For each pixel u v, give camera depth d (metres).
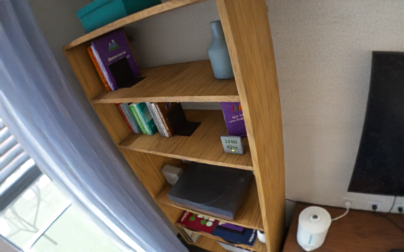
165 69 1.045
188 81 0.797
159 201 1.401
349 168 1.048
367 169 0.912
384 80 0.648
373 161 0.870
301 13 0.714
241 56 0.534
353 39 0.680
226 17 0.461
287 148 1.165
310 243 1.034
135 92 0.858
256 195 1.238
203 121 1.107
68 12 0.920
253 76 0.621
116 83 0.973
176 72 0.945
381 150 0.817
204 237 1.819
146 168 1.332
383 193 0.945
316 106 0.931
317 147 1.067
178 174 1.358
